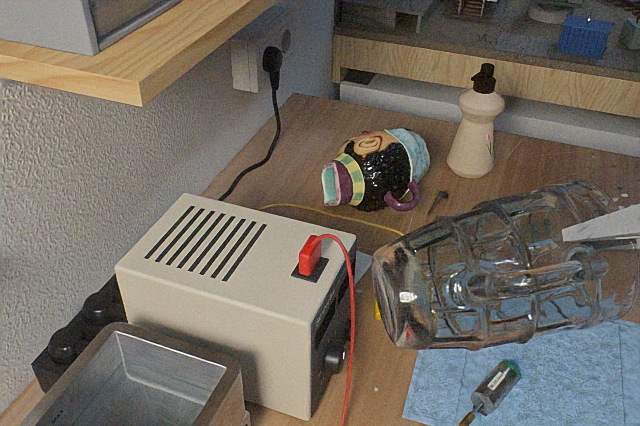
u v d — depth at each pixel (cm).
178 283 57.9
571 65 121.0
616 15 140.7
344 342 69.8
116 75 40.3
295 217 90.1
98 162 70.2
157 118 79.3
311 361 57.6
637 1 146.1
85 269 72.4
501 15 139.7
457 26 134.6
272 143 103.3
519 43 127.4
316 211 91.1
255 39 92.4
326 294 57.5
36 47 43.6
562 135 129.7
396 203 84.4
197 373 55.4
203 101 89.4
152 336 55.8
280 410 63.5
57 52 43.0
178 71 43.7
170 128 82.7
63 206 66.4
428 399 65.5
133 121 74.6
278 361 58.8
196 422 49.0
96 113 67.9
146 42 44.5
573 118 130.5
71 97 63.7
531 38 129.5
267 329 56.6
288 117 112.9
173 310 60.1
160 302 60.1
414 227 88.6
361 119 112.6
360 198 85.7
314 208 91.8
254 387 62.8
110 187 73.3
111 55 42.7
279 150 104.2
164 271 59.2
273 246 62.1
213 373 54.5
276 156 102.7
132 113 74.1
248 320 56.8
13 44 43.9
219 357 54.0
